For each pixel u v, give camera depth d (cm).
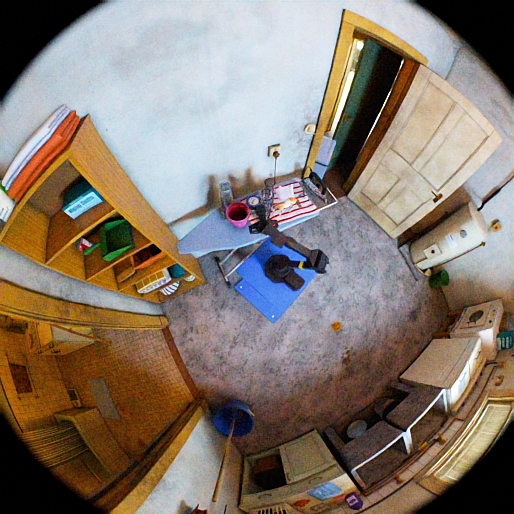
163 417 136.9
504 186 52.0
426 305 182.5
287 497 47.8
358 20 23.0
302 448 107.8
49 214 53.3
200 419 118.1
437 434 47.1
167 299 176.9
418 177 129.5
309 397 151.9
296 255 131.3
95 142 42.0
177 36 26.3
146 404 140.6
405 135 111.3
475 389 55.3
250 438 133.7
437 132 80.9
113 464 66.8
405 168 135.8
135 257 118.1
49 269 52.2
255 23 29.5
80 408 115.3
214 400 149.8
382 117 120.1
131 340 166.3
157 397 145.7
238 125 81.3
